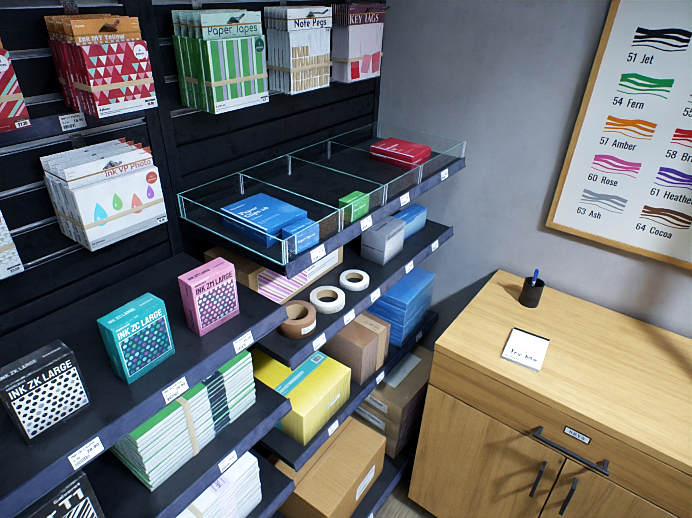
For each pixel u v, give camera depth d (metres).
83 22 0.733
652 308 1.453
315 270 1.371
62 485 0.729
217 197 1.229
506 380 1.261
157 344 0.831
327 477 1.555
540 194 1.520
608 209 1.398
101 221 0.856
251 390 1.127
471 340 1.379
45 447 0.697
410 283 1.741
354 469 1.583
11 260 0.781
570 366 1.299
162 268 1.121
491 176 1.598
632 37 1.194
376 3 1.410
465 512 1.610
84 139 0.903
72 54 0.756
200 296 0.877
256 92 1.052
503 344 1.368
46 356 0.687
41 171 0.861
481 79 1.484
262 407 1.143
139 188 0.896
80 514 0.766
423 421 1.546
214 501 1.102
